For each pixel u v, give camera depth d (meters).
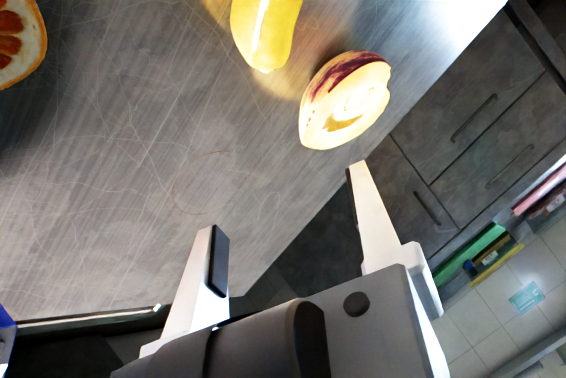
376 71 0.347
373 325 0.088
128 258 0.406
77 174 0.295
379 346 0.085
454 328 2.242
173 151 0.331
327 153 0.469
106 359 2.099
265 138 0.385
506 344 2.170
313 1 0.297
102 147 0.290
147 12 0.237
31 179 0.277
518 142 1.341
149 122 0.296
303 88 0.362
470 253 1.640
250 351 0.073
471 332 2.216
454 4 0.393
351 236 1.617
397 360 0.082
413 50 0.412
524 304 2.085
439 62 0.457
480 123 1.363
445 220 1.482
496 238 1.825
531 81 1.286
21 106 0.237
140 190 0.344
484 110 1.350
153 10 0.238
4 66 0.212
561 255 1.972
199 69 0.286
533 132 1.319
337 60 0.334
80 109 0.259
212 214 0.431
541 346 1.934
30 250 0.325
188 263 0.149
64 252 0.348
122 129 0.288
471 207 1.441
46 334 1.904
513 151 1.352
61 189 0.297
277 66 0.286
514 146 1.348
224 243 0.160
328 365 0.086
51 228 0.320
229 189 0.414
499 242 1.827
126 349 2.294
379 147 1.492
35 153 0.264
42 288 0.367
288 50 0.273
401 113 0.496
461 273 2.123
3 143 0.247
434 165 1.445
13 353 1.795
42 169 0.276
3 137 0.245
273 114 0.366
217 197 0.413
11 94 0.229
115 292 0.439
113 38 0.237
